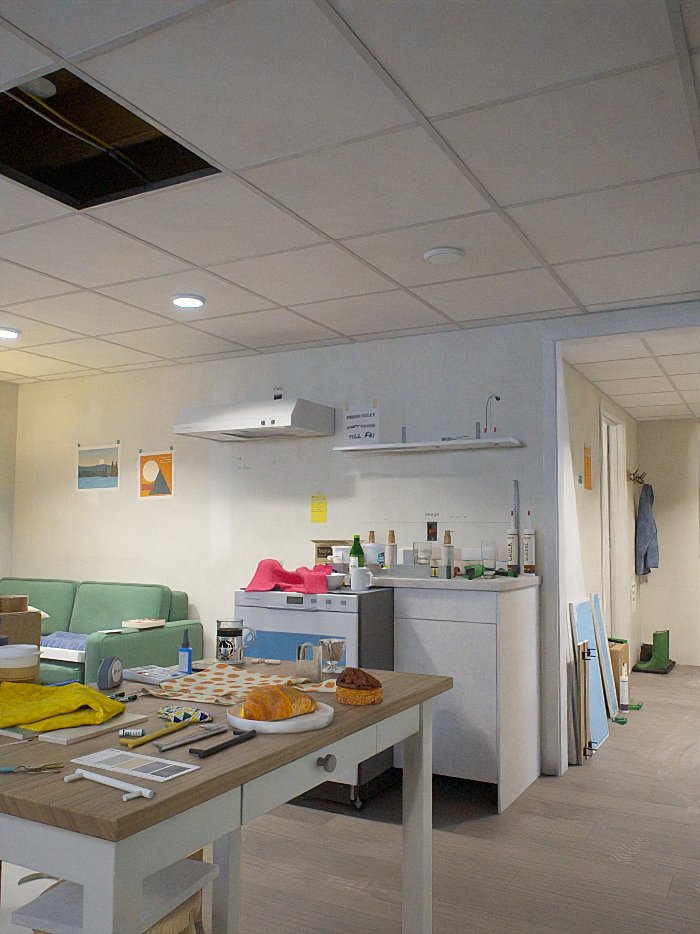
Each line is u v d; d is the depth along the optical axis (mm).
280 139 2103
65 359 4791
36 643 2602
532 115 1973
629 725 4620
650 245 2847
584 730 3897
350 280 3266
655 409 6500
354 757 1598
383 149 2154
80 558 5199
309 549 4367
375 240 2821
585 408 5247
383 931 2194
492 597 3205
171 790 1073
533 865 2643
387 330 4060
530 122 2007
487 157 2195
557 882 2513
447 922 2248
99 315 3818
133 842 1039
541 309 3662
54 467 5376
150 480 4953
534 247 2877
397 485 4139
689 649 6831
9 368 5065
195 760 1217
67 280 3291
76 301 3589
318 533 4347
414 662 3347
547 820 3064
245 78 1822
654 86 1840
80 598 4776
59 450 5365
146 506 4957
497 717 3160
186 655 1959
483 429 3935
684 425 6977
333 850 2758
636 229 2700
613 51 1709
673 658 6886
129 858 1032
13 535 5525
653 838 2886
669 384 5433
